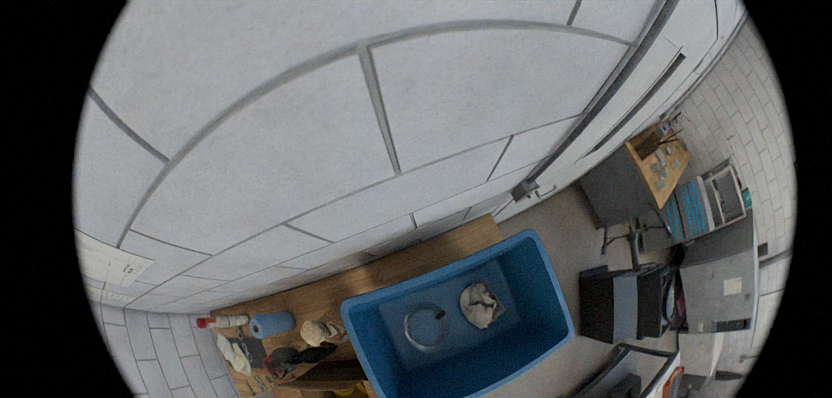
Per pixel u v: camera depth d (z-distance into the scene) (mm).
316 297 831
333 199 275
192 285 281
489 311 658
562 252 1801
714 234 919
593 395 1002
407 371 581
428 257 925
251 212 203
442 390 429
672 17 94
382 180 298
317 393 536
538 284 579
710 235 995
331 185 243
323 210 290
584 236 1858
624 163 1314
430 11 104
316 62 110
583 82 246
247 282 459
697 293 883
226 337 652
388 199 358
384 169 266
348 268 863
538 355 435
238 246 254
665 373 489
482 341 657
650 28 127
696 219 957
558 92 252
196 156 96
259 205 201
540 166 613
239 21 51
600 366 1288
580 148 648
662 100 600
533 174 636
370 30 102
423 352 627
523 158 465
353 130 180
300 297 823
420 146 253
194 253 190
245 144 124
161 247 121
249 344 671
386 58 127
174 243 140
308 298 825
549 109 291
